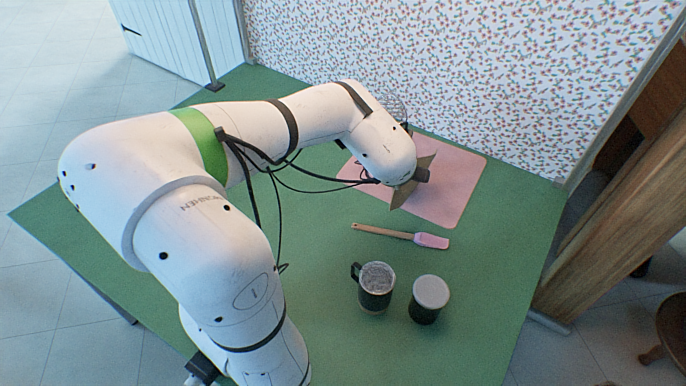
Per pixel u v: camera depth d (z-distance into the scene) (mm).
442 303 871
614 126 1044
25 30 3530
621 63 966
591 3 920
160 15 2711
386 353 915
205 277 330
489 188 1263
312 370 886
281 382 575
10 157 2475
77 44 3391
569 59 1025
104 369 1662
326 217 1172
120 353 1706
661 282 1992
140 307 975
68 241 1097
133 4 2809
